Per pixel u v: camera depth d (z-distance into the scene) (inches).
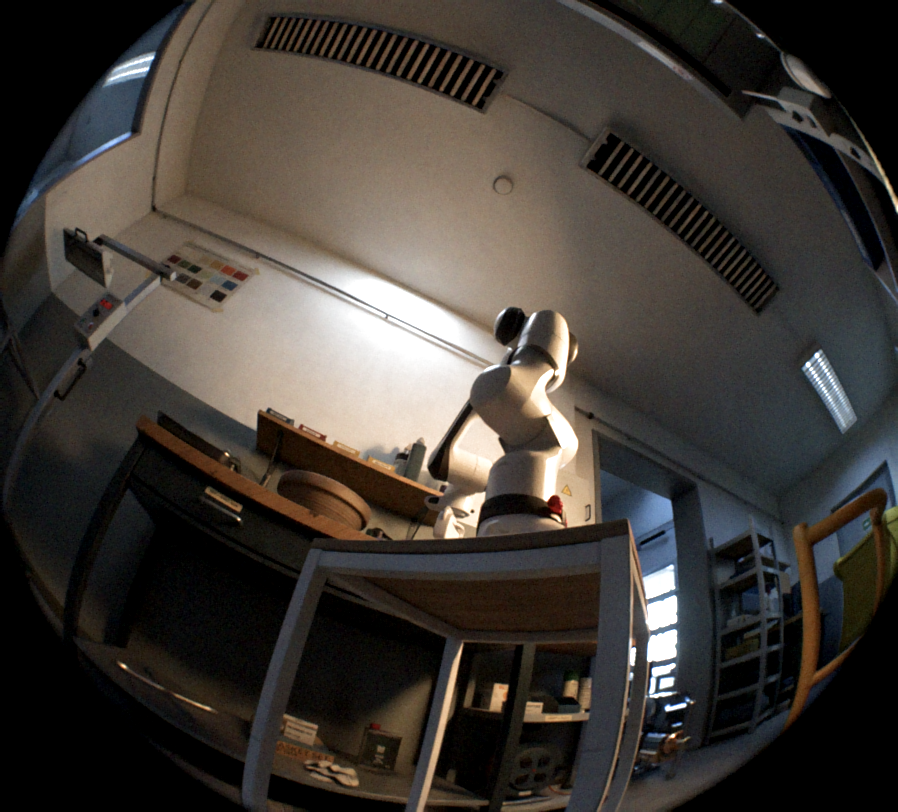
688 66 26.21
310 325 74.98
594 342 98.99
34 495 25.25
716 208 66.24
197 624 33.77
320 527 31.71
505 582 15.46
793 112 16.00
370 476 52.74
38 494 26.13
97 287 52.13
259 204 85.26
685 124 55.34
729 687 57.00
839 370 81.60
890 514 43.51
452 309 99.86
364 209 84.06
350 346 76.46
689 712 35.36
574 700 38.91
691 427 113.03
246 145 73.02
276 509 30.72
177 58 38.65
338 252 93.28
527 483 21.85
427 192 79.22
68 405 37.91
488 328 101.68
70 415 37.47
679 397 105.67
